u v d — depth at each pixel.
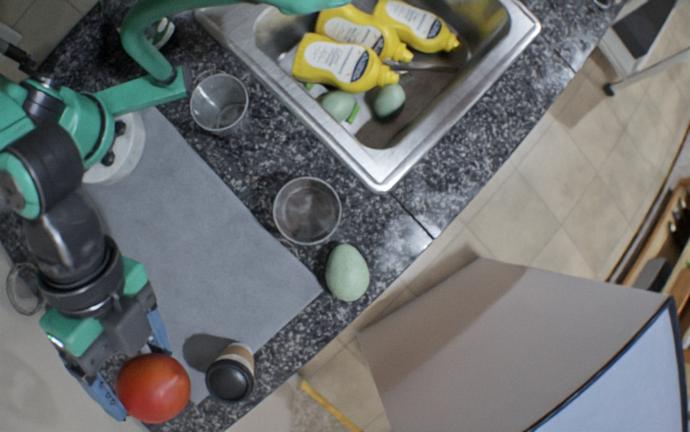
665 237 1.385
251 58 0.592
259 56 0.592
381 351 1.174
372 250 0.584
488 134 0.590
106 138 0.490
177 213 0.584
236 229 0.582
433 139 0.585
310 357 0.578
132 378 0.248
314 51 0.699
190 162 0.585
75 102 0.424
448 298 1.278
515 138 0.589
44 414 0.425
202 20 0.593
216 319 0.578
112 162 0.537
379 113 0.723
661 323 0.500
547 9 0.598
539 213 1.498
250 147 0.589
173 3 0.289
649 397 0.495
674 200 1.391
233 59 0.594
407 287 1.490
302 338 0.580
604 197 1.500
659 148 1.508
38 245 0.179
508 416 0.548
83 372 0.205
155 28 0.528
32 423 0.391
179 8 0.295
